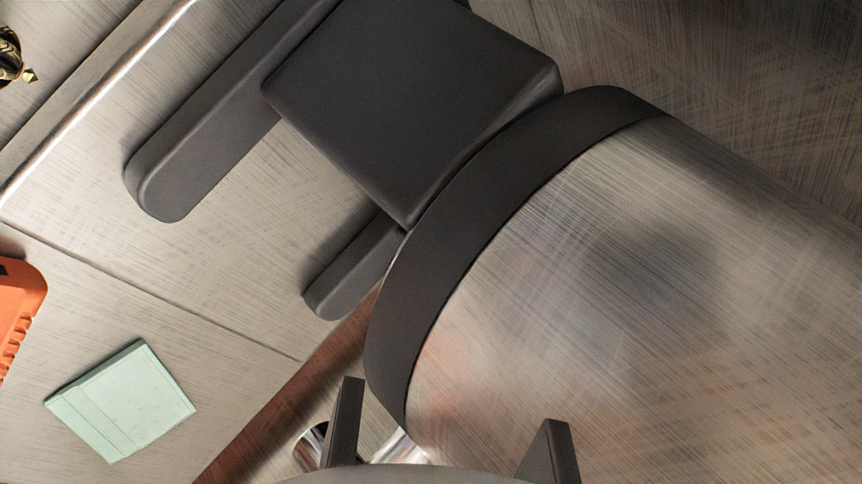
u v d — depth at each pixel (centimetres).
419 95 27.4
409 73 28.1
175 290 38.4
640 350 20.2
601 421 20.3
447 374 24.2
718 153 25.3
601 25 39.3
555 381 21.3
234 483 60.3
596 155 24.2
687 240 21.4
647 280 21.0
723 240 21.3
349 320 62.7
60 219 31.0
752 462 18.0
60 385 40.6
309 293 46.1
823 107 29.7
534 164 24.3
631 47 38.7
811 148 33.0
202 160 31.9
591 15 39.3
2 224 32.1
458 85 26.8
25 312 32.2
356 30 30.3
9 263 32.5
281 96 30.3
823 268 20.4
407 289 25.3
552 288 22.0
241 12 31.0
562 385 21.2
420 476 8.7
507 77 26.1
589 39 41.8
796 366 18.6
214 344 47.9
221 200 36.7
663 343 20.0
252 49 31.3
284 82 30.6
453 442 24.9
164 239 35.7
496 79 26.3
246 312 43.7
